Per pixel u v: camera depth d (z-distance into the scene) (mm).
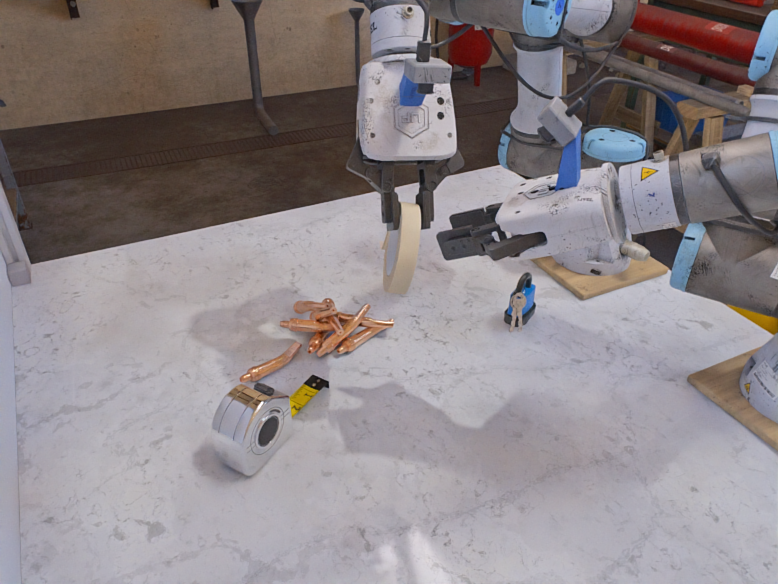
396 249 680
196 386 839
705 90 2234
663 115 3389
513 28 687
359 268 1073
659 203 556
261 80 4417
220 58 4235
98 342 913
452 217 695
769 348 785
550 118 568
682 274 766
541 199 602
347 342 883
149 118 4124
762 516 680
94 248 2801
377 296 1006
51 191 3256
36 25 3738
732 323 952
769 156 513
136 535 659
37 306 983
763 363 785
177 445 757
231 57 4260
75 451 750
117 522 672
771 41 698
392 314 968
